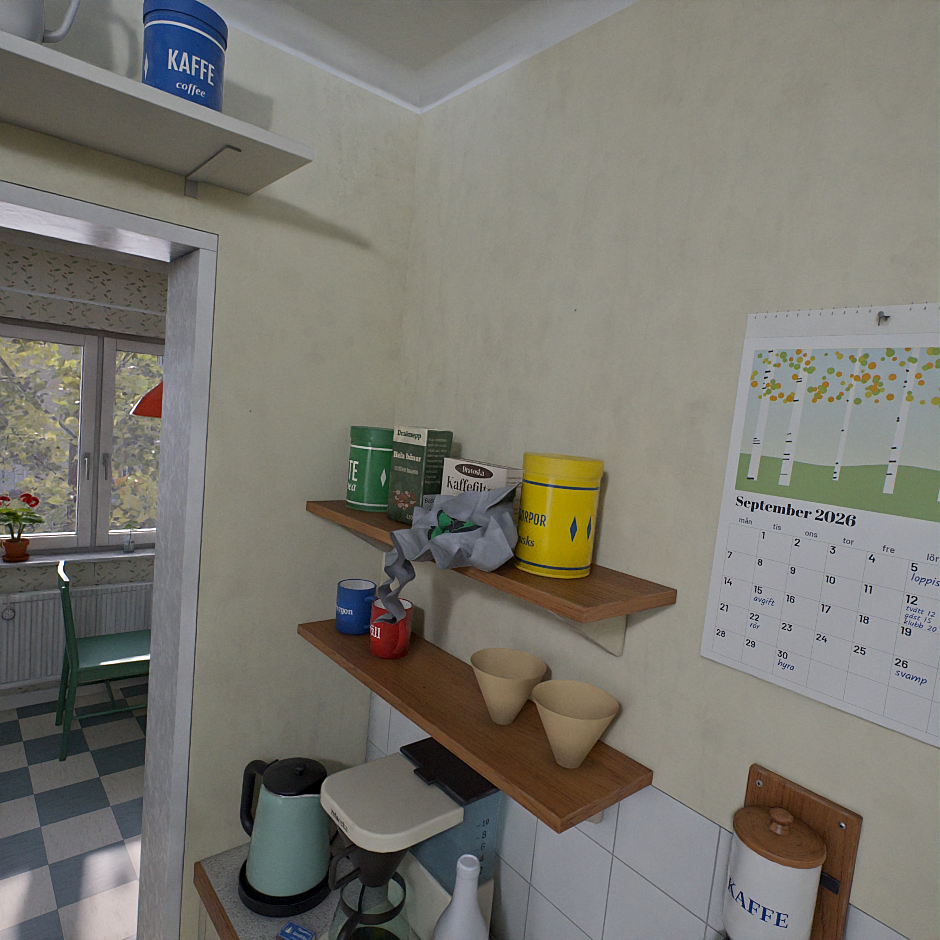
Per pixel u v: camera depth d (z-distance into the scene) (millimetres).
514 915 1078
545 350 1042
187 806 1206
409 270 1350
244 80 1095
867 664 667
